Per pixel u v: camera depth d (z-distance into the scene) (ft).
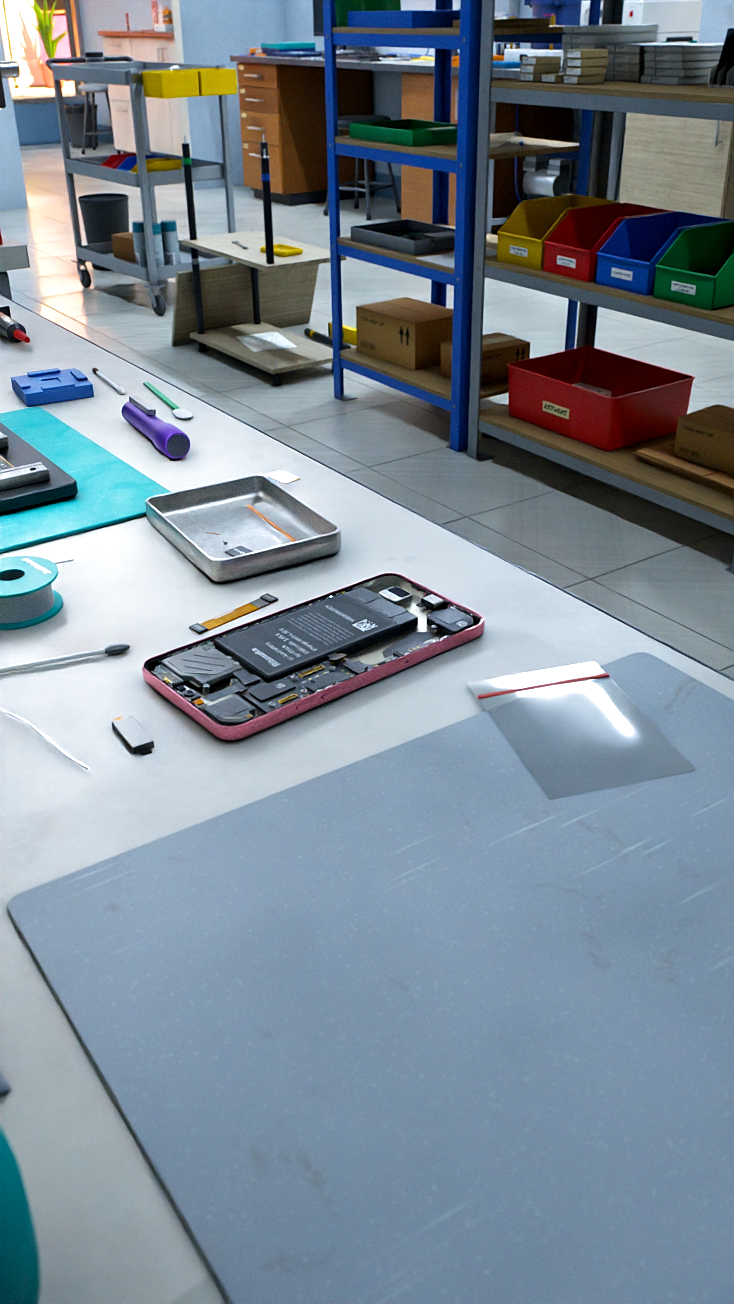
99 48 31.328
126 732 1.488
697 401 11.055
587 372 9.835
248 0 23.117
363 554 1.984
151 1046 1.043
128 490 2.233
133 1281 0.858
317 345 12.275
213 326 13.160
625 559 7.954
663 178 14.376
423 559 1.963
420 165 9.203
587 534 8.334
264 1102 0.988
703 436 8.135
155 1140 0.957
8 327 3.234
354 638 1.678
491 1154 0.941
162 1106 0.986
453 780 1.394
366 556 1.976
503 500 8.924
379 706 1.555
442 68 10.501
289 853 1.278
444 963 1.129
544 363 9.535
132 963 1.134
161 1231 0.893
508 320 13.948
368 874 1.245
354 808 1.348
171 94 12.965
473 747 1.455
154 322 14.071
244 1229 0.886
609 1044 1.039
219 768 1.433
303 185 21.975
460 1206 0.901
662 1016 1.067
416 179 18.371
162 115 26.552
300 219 20.665
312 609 1.760
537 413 9.194
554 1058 1.026
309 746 1.473
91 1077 1.022
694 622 7.143
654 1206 0.899
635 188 14.786
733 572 7.725
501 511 8.729
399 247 9.893
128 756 1.458
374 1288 0.844
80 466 2.352
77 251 15.573
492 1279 0.849
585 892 1.216
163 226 14.358
